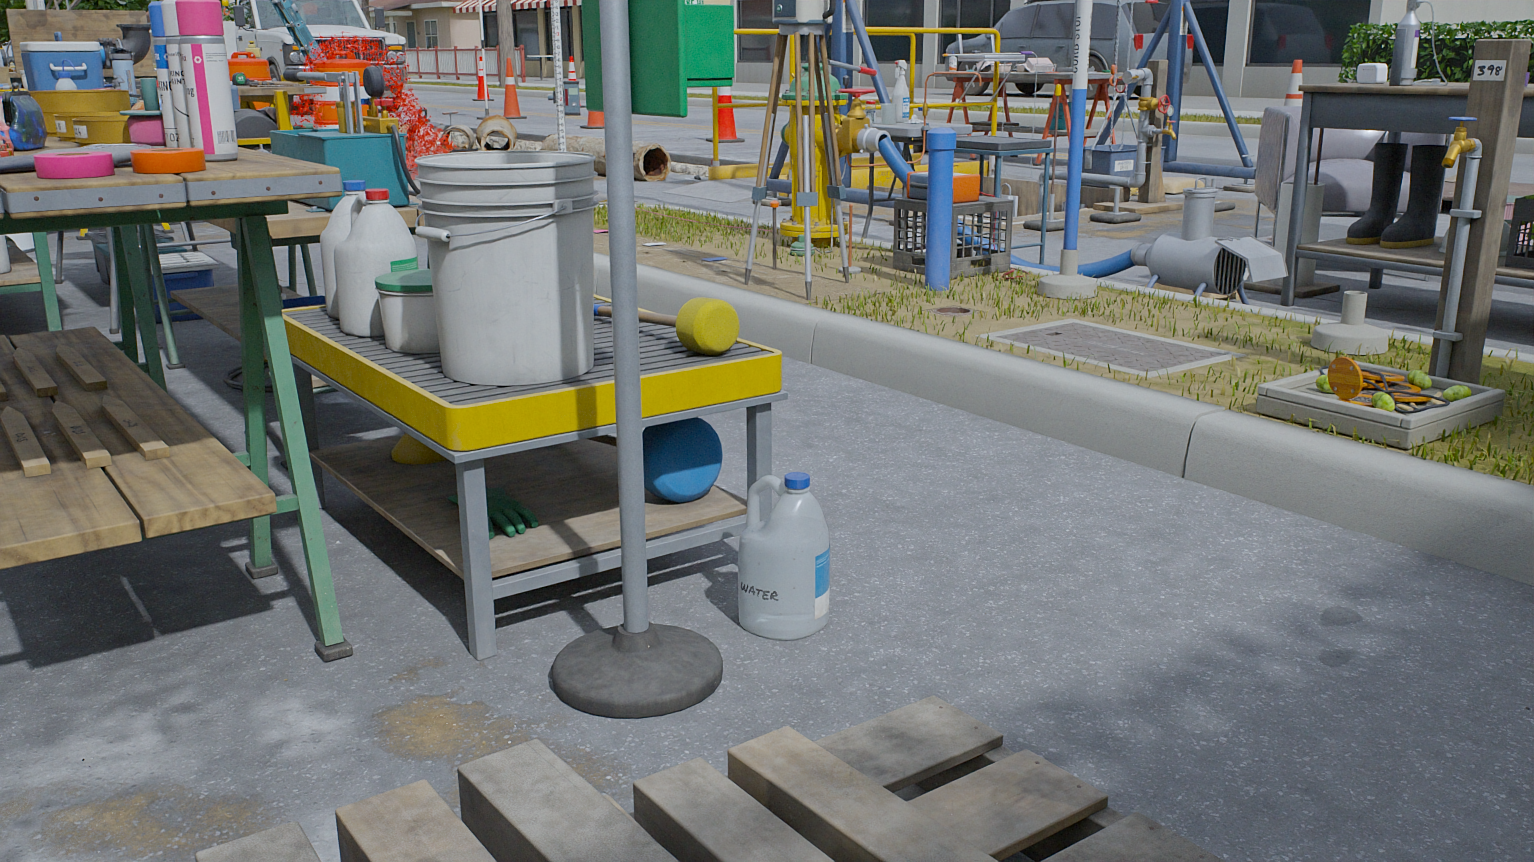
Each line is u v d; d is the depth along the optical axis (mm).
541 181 2069
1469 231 3101
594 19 1904
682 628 2196
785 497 2208
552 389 2136
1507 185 3085
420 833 1144
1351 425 2885
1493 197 3057
